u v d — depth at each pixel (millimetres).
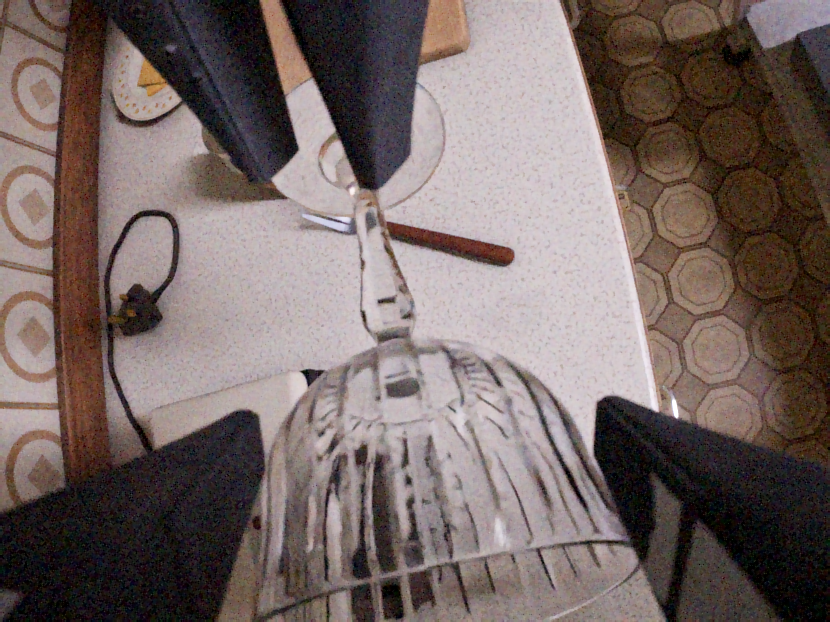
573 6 659
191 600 72
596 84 1427
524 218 520
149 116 690
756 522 59
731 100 1297
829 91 929
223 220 644
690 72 1341
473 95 553
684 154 1328
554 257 506
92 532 61
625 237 494
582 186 505
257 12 111
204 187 661
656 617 434
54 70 704
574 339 492
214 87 107
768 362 1204
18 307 607
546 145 521
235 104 111
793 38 1053
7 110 627
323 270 588
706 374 1253
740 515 62
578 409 483
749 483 67
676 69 1355
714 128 1307
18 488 554
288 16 88
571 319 495
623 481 97
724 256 1268
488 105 546
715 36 1325
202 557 77
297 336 590
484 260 529
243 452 102
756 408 1201
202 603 75
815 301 1178
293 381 485
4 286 594
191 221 662
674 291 1302
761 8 1083
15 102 639
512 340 511
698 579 68
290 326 594
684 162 1326
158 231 680
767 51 1072
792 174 1226
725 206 1279
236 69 110
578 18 656
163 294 664
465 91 557
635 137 1376
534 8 541
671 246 1316
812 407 1153
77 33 729
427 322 541
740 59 1281
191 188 669
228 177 650
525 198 522
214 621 79
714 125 1307
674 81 1354
